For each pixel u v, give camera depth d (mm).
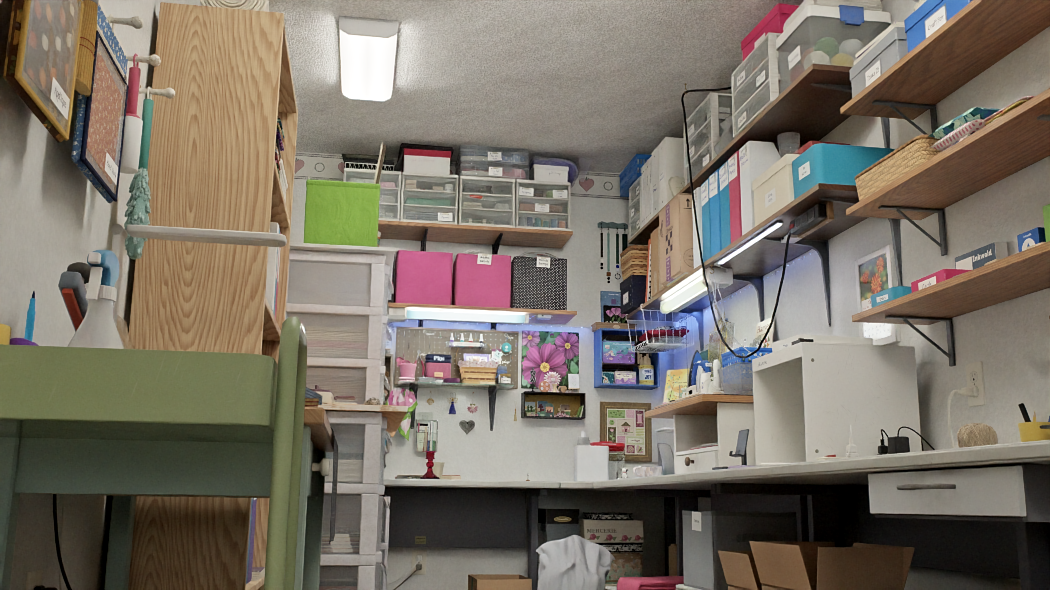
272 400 1080
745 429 3146
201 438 1263
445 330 4964
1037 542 2056
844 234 3368
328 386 3549
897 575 2381
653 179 4675
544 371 5011
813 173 2978
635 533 4579
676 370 4718
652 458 5032
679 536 4262
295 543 1261
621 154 5026
